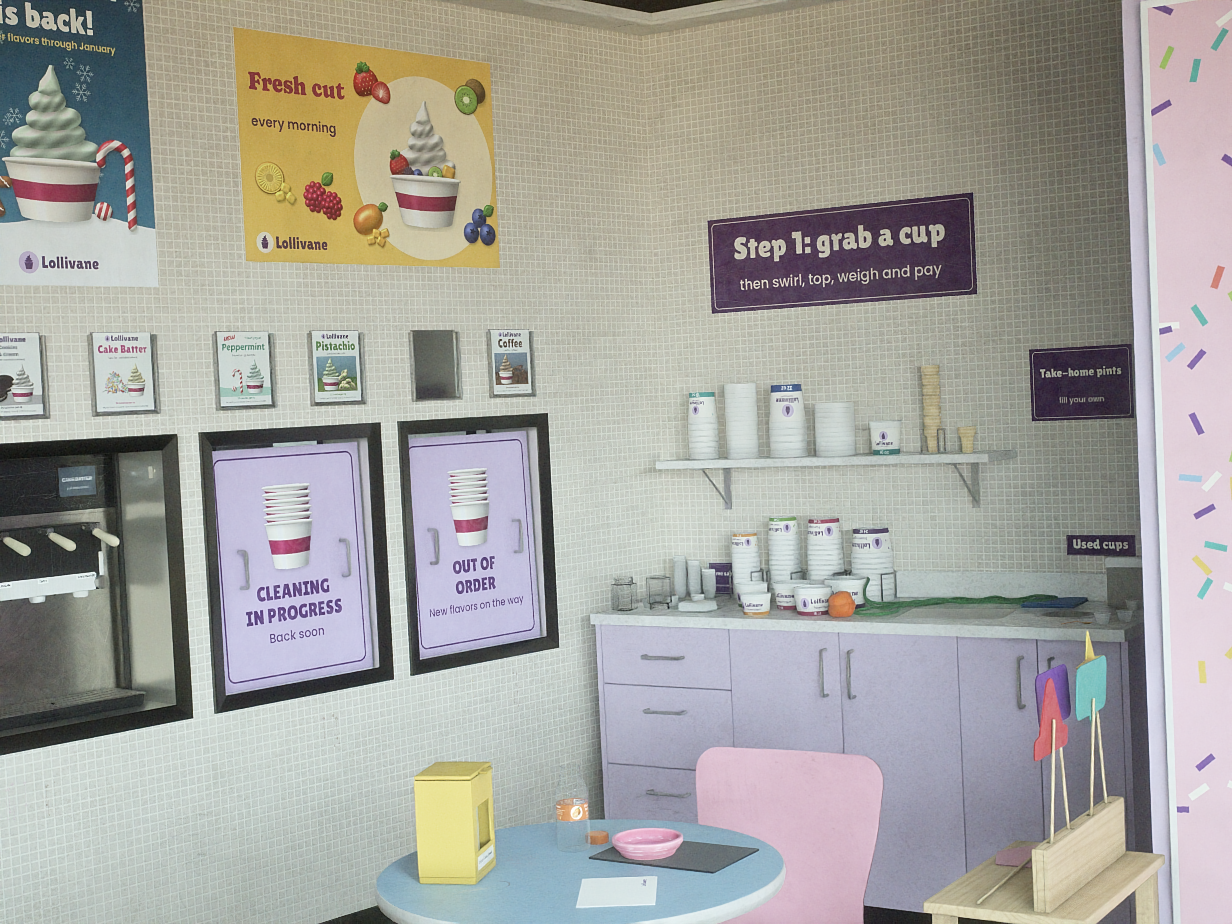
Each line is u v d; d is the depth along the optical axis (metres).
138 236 4.483
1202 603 3.407
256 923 4.730
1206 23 3.343
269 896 4.761
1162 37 3.387
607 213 5.755
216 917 4.638
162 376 4.535
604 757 5.456
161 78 4.541
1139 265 3.457
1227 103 3.331
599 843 3.232
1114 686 4.600
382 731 5.051
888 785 4.956
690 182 5.811
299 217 4.850
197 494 4.608
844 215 5.522
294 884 4.822
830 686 5.034
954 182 5.331
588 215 5.690
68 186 4.342
